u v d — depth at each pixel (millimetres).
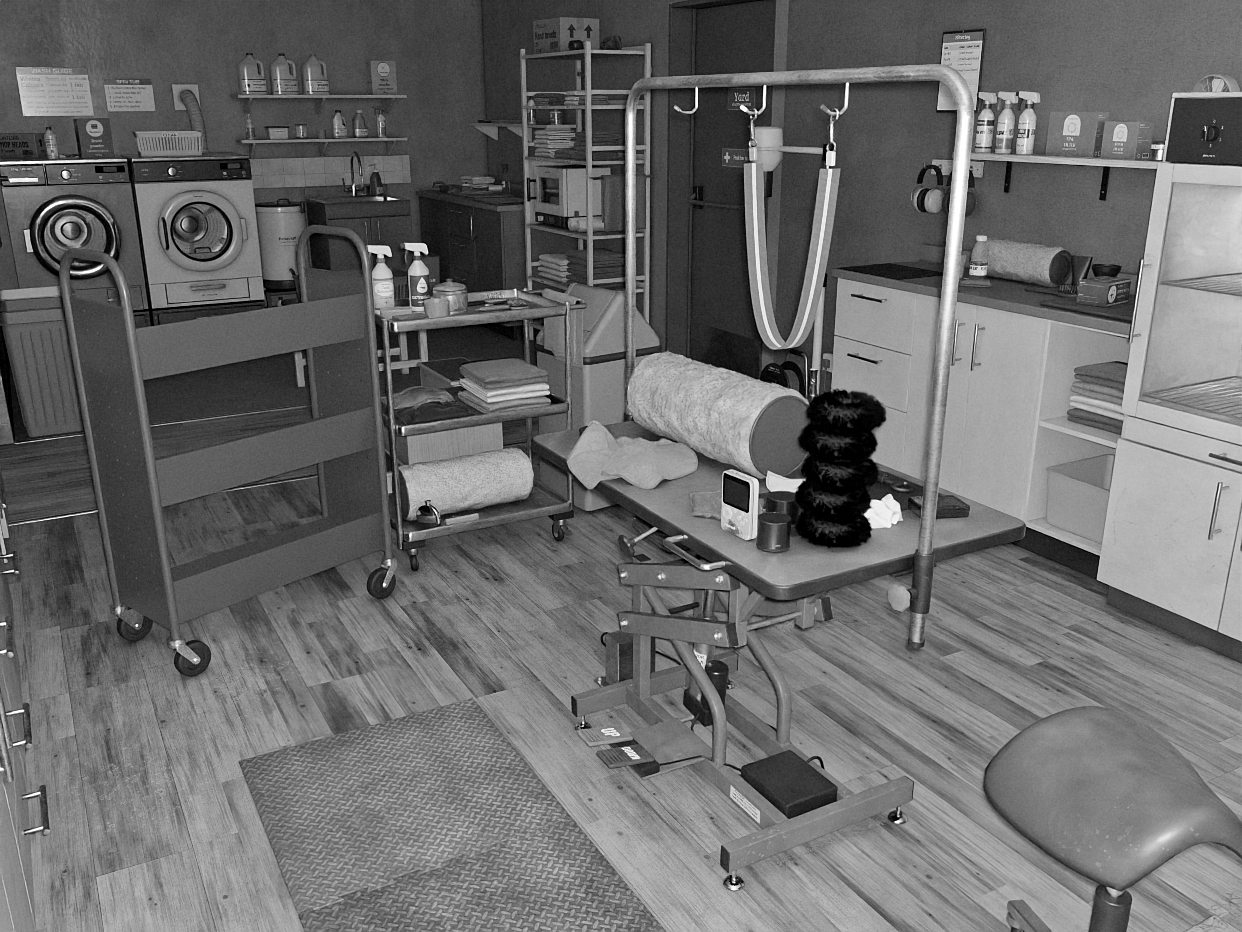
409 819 2412
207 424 5468
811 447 1881
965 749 2686
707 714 2608
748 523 1960
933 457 1826
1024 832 1662
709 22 6037
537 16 7499
